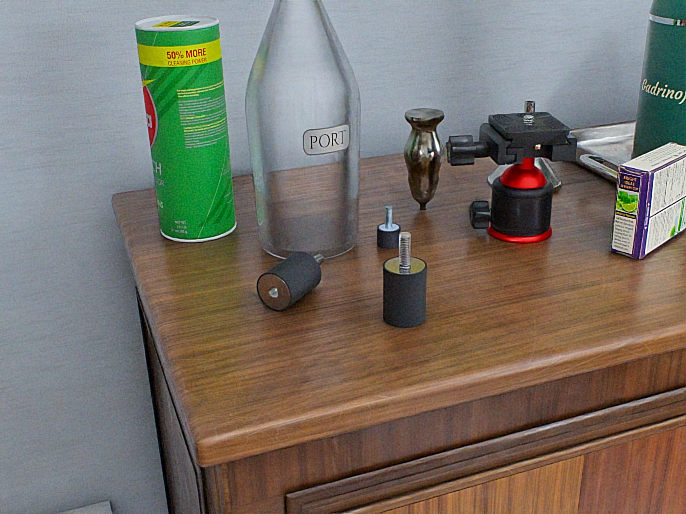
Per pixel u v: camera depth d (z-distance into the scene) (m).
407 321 0.554
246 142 0.877
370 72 0.897
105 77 0.801
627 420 0.577
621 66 1.010
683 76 0.730
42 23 0.762
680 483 0.630
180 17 0.681
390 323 0.559
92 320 0.894
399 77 0.911
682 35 0.718
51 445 0.935
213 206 0.690
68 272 0.863
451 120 0.955
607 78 1.010
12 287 0.848
